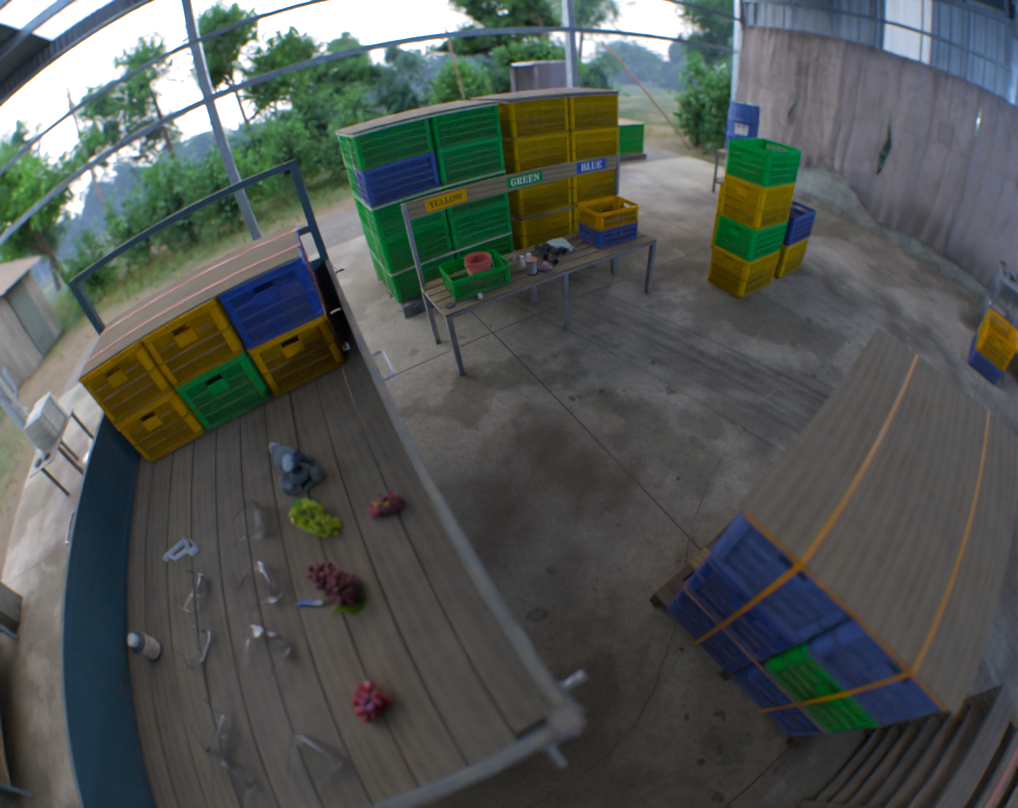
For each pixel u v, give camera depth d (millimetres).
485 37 10930
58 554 1783
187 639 952
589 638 1556
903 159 3383
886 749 724
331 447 1550
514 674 923
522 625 1628
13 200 4171
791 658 881
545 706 854
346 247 4924
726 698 1262
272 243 1697
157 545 1219
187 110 2305
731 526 958
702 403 2451
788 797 858
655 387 2591
